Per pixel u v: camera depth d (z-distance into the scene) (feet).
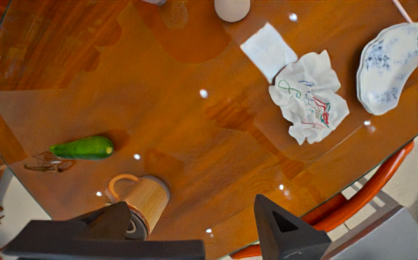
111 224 0.292
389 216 1.079
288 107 0.880
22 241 0.181
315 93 0.858
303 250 0.259
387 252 1.136
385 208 1.145
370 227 1.141
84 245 0.187
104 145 0.980
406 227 1.062
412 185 3.441
